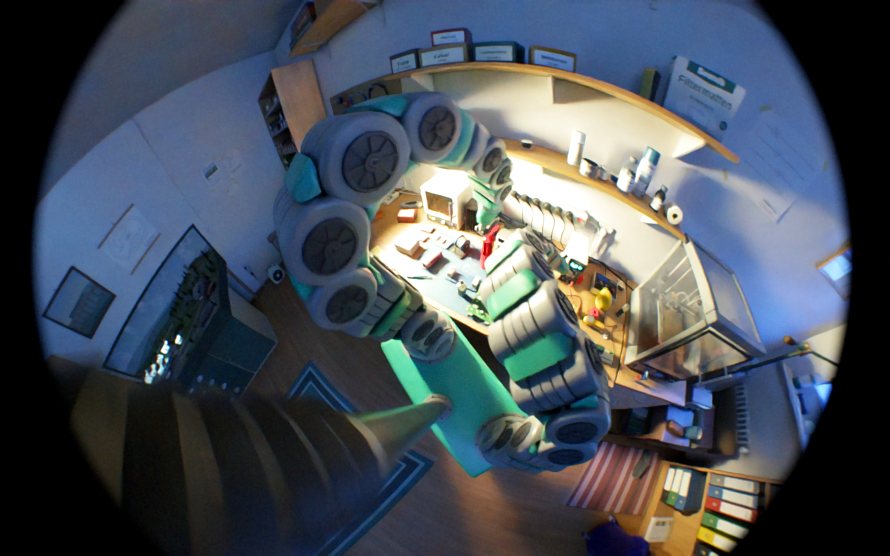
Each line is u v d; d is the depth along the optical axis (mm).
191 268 790
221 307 750
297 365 1277
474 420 422
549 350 168
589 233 786
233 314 902
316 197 119
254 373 1084
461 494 600
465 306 776
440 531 363
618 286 698
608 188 449
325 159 102
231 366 830
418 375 529
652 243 534
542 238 444
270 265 1932
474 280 809
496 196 392
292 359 1310
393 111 122
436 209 1085
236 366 891
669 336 358
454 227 1039
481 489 614
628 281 722
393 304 289
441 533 349
